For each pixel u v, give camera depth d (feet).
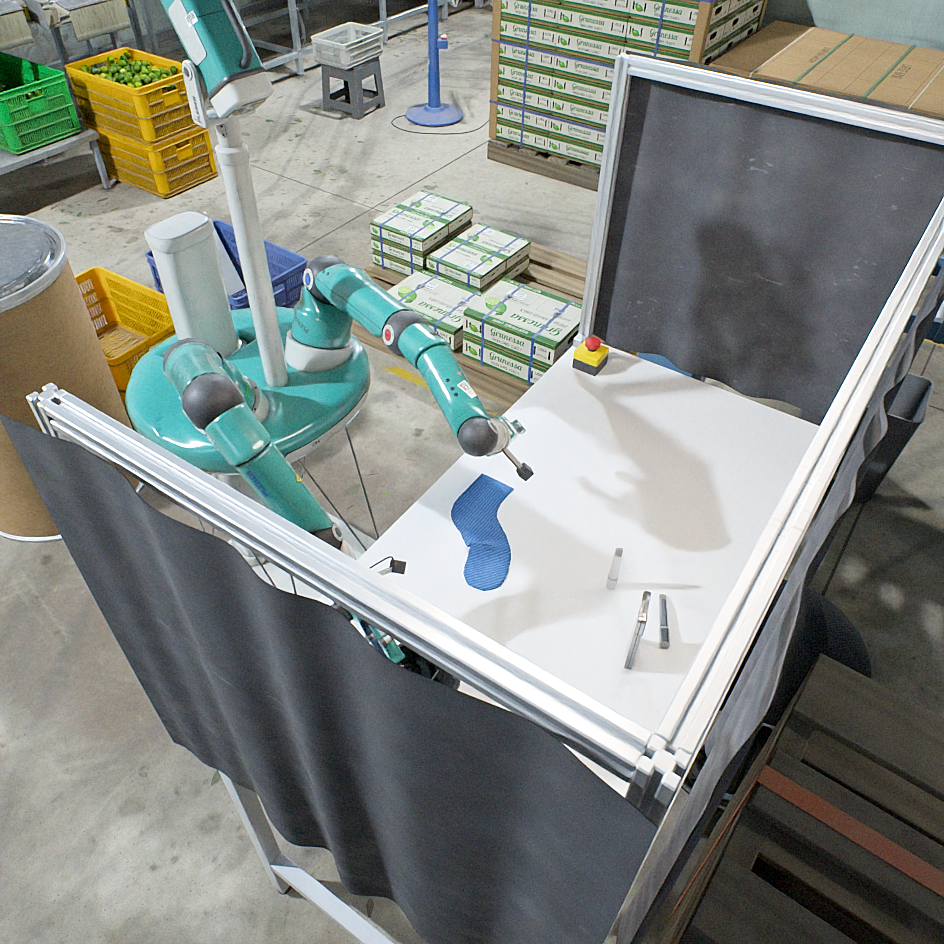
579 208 14.632
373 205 14.599
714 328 6.319
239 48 4.088
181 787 6.755
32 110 13.258
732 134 5.340
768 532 2.271
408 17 23.319
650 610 4.919
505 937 3.083
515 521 5.438
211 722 3.649
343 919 5.407
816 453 2.515
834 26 14.280
